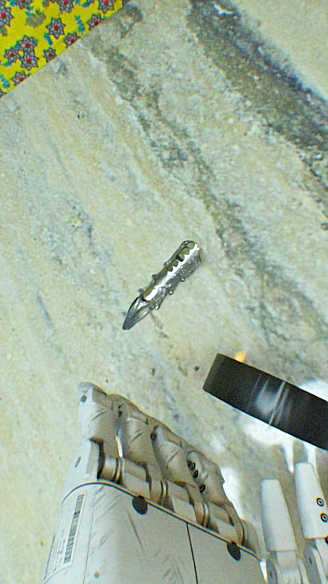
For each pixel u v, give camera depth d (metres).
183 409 0.310
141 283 0.350
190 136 0.377
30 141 0.433
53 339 0.359
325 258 0.311
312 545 0.188
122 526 0.117
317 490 0.198
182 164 0.371
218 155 0.362
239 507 0.281
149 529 0.123
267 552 0.269
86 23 0.444
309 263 0.313
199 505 0.153
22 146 0.434
